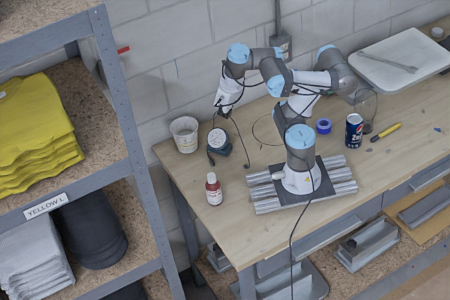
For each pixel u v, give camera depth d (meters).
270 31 2.154
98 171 1.438
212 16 1.979
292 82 1.647
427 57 2.182
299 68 2.349
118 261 1.690
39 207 1.396
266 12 2.091
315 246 1.933
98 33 1.213
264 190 1.951
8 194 1.382
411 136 2.121
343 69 1.739
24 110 1.432
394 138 2.120
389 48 2.234
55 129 1.383
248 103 2.306
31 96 1.469
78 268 1.740
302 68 2.358
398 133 2.137
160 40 1.926
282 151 2.113
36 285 1.624
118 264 1.743
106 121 1.561
